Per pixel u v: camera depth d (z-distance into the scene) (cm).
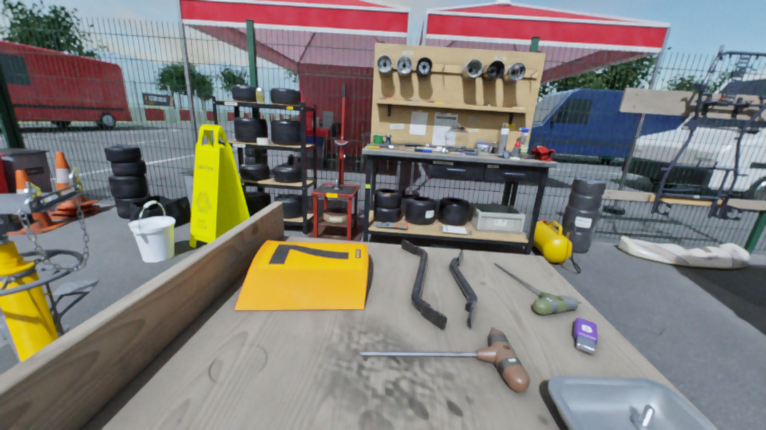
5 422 19.9
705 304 206.6
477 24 374.8
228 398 28.7
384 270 54.9
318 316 41.2
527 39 377.0
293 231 285.1
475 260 61.5
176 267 35.8
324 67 812.2
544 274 57.5
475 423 27.9
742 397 133.0
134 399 27.9
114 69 1147.2
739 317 193.9
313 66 812.7
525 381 30.6
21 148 306.3
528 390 31.8
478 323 42.0
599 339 40.4
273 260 46.7
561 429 27.8
